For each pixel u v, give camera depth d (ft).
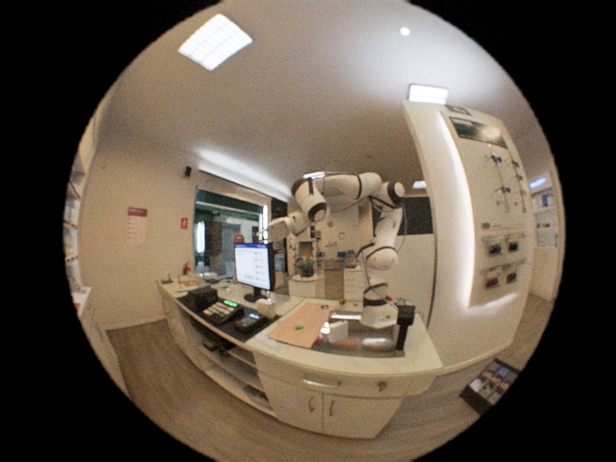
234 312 2.322
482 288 1.956
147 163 4.474
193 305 2.284
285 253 18.921
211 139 6.864
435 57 1.439
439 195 2.768
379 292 2.094
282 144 8.826
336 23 1.264
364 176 2.113
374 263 2.051
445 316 2.513
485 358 1.395
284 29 1.491
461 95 2.585
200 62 1.746
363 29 1.364
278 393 1.468
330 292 12.400
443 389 1.472
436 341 2.492
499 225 1.821
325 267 21.867
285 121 6.640
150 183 4.941
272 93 4.594
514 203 1.506
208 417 0.958
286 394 1.417
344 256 22.094
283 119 6.463
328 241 23.578
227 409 1.546
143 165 4.244
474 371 1.295
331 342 1.710
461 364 1.869
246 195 12.878
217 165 9.665
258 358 1.582
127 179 3.404
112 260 2.624
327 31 1.658
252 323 2.028
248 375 2.194
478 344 1.798
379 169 12.601
